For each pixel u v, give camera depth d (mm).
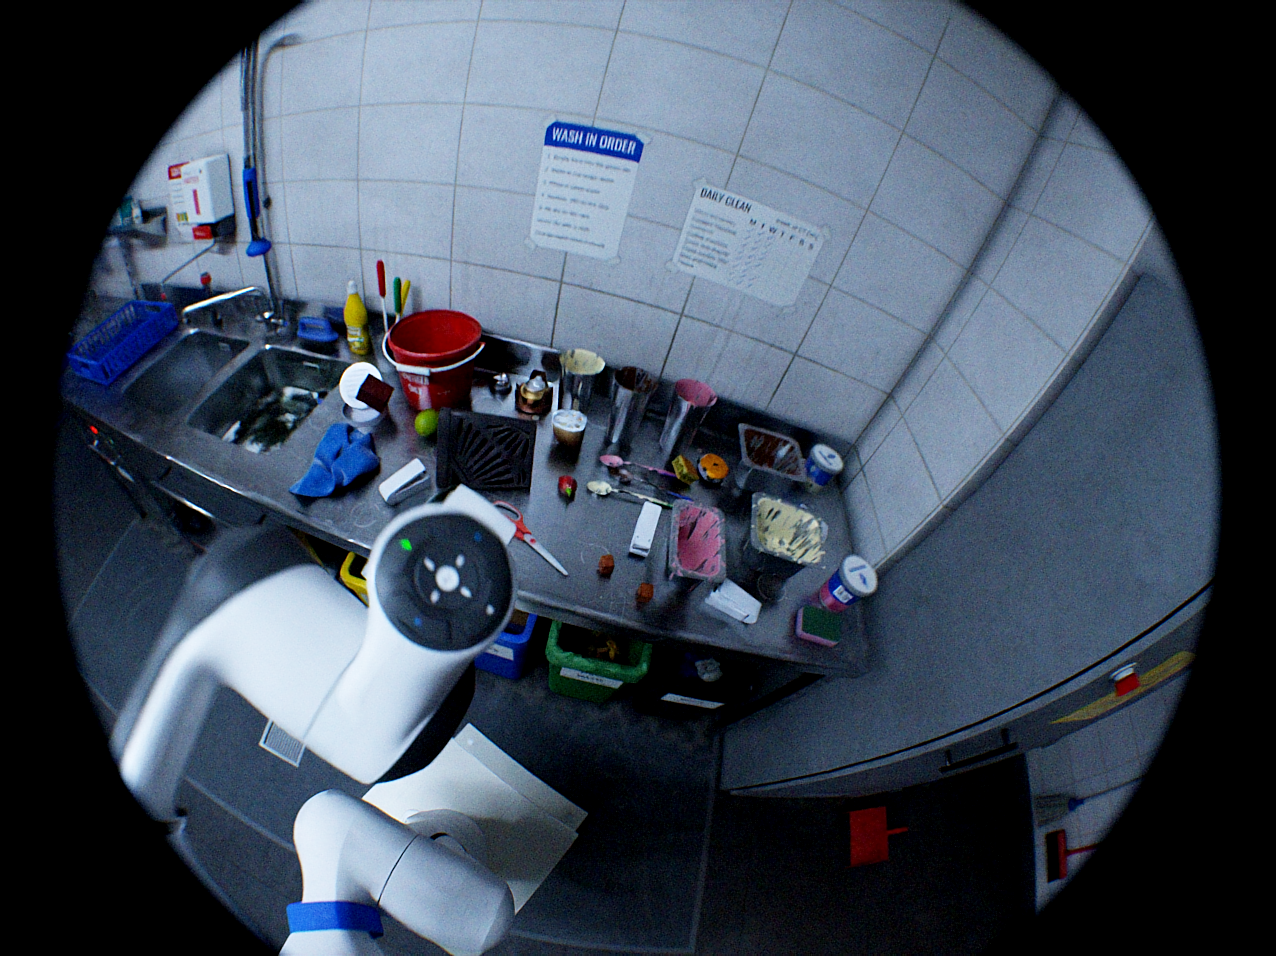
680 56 549
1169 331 264
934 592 726
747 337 989
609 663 1081
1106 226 342
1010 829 1229
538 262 921
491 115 664
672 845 1150
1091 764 1019
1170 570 250
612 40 535
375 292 1008
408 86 599
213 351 1034
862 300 858
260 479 722
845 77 515
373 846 272
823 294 871
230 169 681
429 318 964
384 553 175
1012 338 601
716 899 1028
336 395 937
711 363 1059
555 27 516
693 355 1051
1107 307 373
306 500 730
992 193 583
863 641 833
